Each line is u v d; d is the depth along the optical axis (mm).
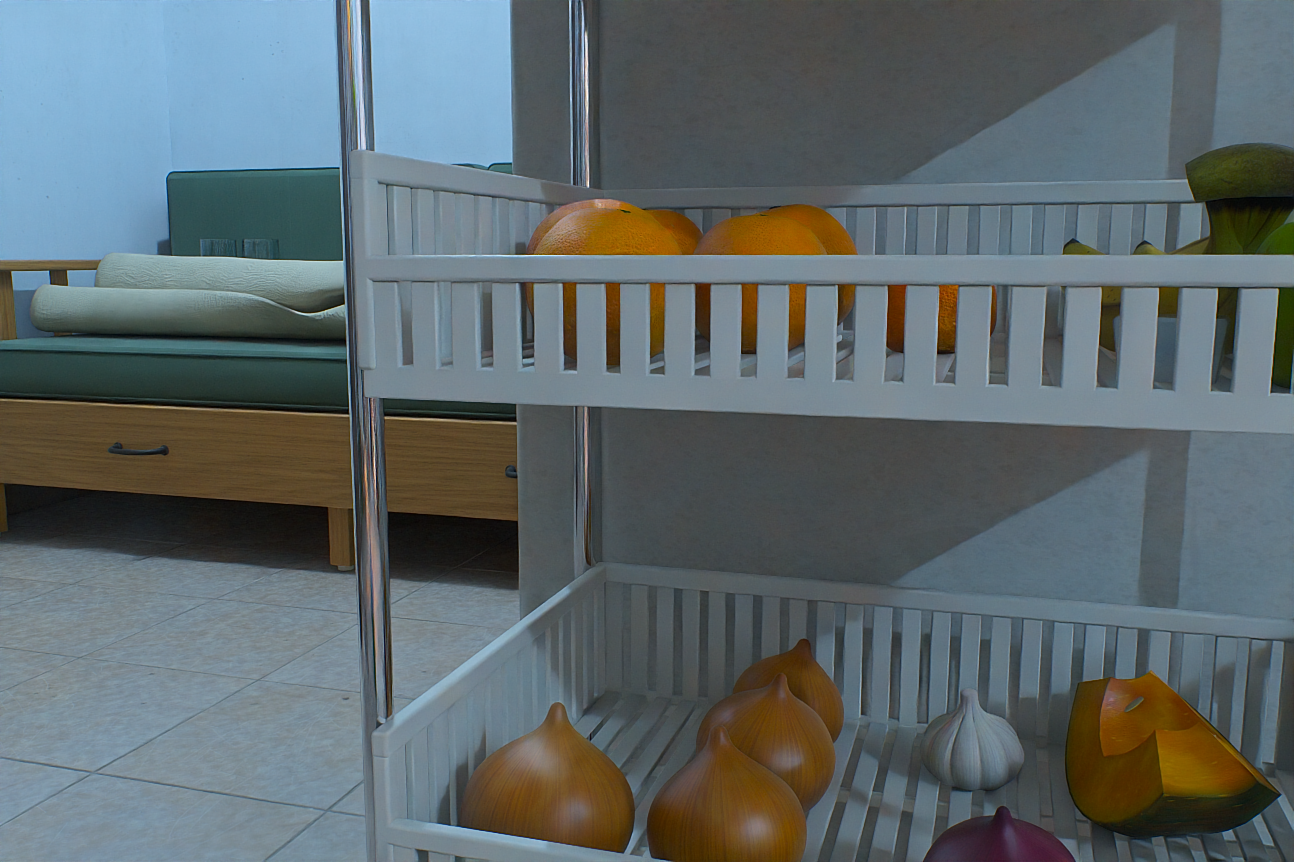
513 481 2011
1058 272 370
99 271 2479
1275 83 632
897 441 722
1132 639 646
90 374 2283
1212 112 643
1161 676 644
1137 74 652
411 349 482
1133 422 372
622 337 419
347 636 1803
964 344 384
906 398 392
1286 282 351
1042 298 374
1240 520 670
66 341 2368
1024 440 699
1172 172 654
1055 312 633
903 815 757
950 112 684
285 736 1427
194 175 2903
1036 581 709
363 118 446
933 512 722
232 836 1180
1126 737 588
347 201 450
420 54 2856
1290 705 626
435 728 519
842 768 633
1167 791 507
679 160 737
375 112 2915
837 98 703
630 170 748
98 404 2257
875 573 739
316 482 2132
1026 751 655
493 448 2013
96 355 2276
